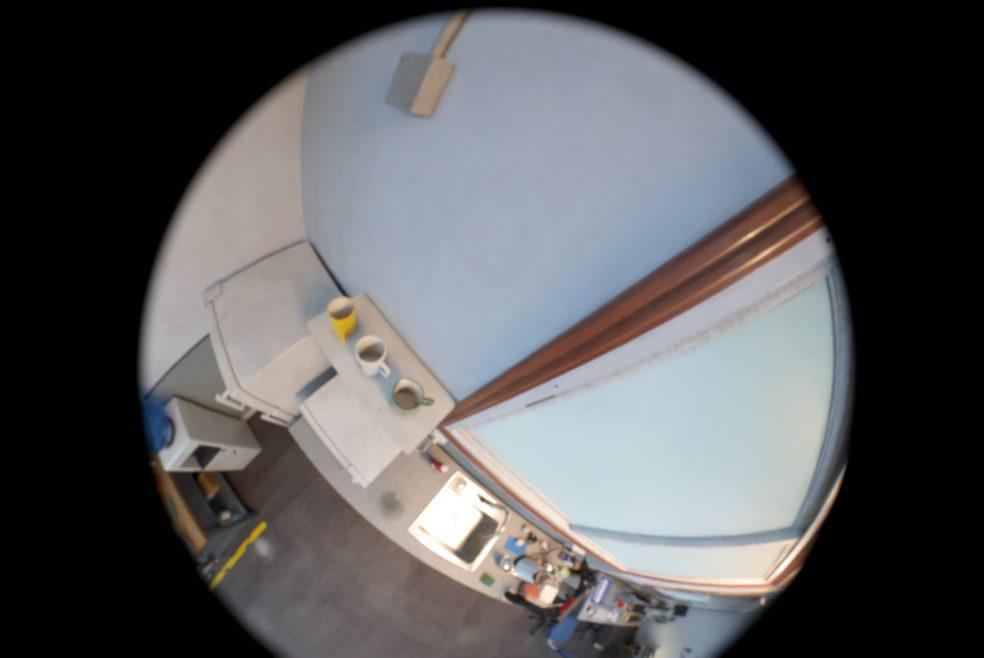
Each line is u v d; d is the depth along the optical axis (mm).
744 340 159
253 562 532
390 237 355
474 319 368
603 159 122
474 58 73
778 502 159
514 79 89
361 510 784
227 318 348
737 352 173
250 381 383
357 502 791
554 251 218
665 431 323
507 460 858
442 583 1385
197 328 332
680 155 78
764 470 184
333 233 485
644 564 803
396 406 439
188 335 288
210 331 295
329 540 1079
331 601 782
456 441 873
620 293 201
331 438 658
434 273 352
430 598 1250
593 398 392
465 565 911
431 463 1045
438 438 965
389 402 510
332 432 669
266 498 894
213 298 313
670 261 141
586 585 763
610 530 768
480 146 167
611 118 88
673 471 358
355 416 746
